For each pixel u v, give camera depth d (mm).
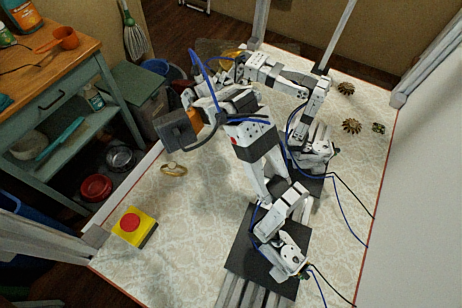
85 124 1200
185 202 614
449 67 624
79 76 996
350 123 749
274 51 939
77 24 1242
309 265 443
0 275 1178
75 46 961
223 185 643
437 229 397
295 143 546
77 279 1287
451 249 353
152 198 615
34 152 1100
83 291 1261
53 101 909
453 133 478
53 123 1222
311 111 451
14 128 852
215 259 550
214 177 654
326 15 2151
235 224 593
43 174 1080
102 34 1399
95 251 534
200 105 284
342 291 531
